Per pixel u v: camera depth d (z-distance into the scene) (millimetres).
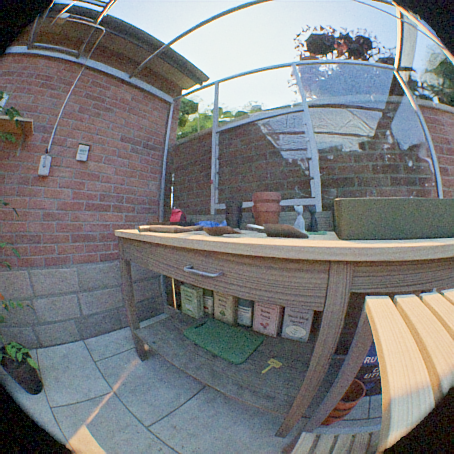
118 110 1076
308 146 830
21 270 485
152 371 701
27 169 529
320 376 262
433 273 156
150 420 330
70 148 798
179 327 885
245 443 250
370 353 389
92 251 982
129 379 578
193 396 556
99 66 759
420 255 169
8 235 419
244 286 402
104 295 1021
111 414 276
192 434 296
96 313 933
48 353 434
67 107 687
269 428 328
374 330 123
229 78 1126
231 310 945
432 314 79
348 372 170
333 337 267
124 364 693
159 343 701
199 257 482
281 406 321
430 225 207
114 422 233
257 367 559
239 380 484
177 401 501
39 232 640
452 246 116
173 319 972
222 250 406
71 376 385
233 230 490
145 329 807
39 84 388
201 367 561
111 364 651
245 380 483
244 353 637
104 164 1054
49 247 698
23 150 471
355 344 178
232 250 391
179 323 931
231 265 423
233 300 954
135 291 1266
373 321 137
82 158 875
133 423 276
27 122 376
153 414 375
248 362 598
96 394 361
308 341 699
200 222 931
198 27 573
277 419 378
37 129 528
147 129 1354
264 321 833
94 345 766
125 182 1225
